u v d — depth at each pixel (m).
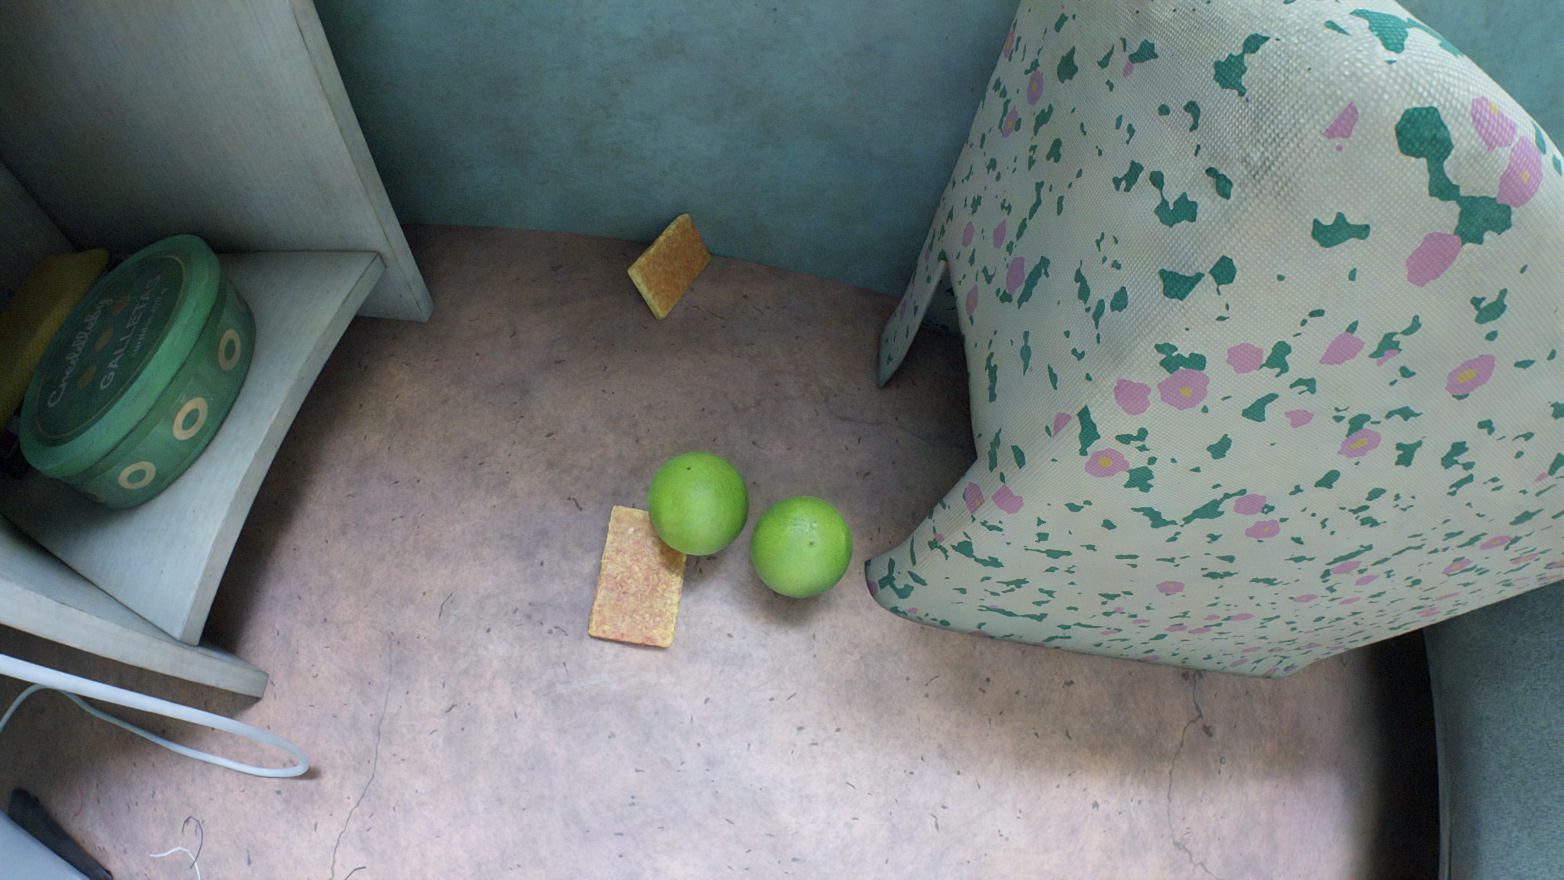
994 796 0.277
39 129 0.216
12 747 0.256
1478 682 0.124
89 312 0.251
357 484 0.358
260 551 0.338
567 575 0.335
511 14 0.268
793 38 0.256
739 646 0.318
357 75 0.316
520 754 0.293
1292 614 0.186
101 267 0.301
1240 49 0.057
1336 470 0.103
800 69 0.274
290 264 0.344
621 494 0.355
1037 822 0.267
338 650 0.313
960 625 0.311
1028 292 0.174
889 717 0.300
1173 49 0.076
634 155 0.367
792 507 0.284
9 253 0.288
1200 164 0.080
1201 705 0.287
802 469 0.363
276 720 0.293
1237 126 0.065
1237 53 0.058
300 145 0.256
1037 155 0.160
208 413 0.271
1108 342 0.129
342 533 0.344
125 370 0.225
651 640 0.312
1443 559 0.099
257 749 0.284
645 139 0.351
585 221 0.438
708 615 0.326
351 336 0.413
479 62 0.305
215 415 0.277
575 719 0.301
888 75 0.260
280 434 0.297
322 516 0.349
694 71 0.293
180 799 0.264
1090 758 0.281
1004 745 0.289
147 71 0.191
